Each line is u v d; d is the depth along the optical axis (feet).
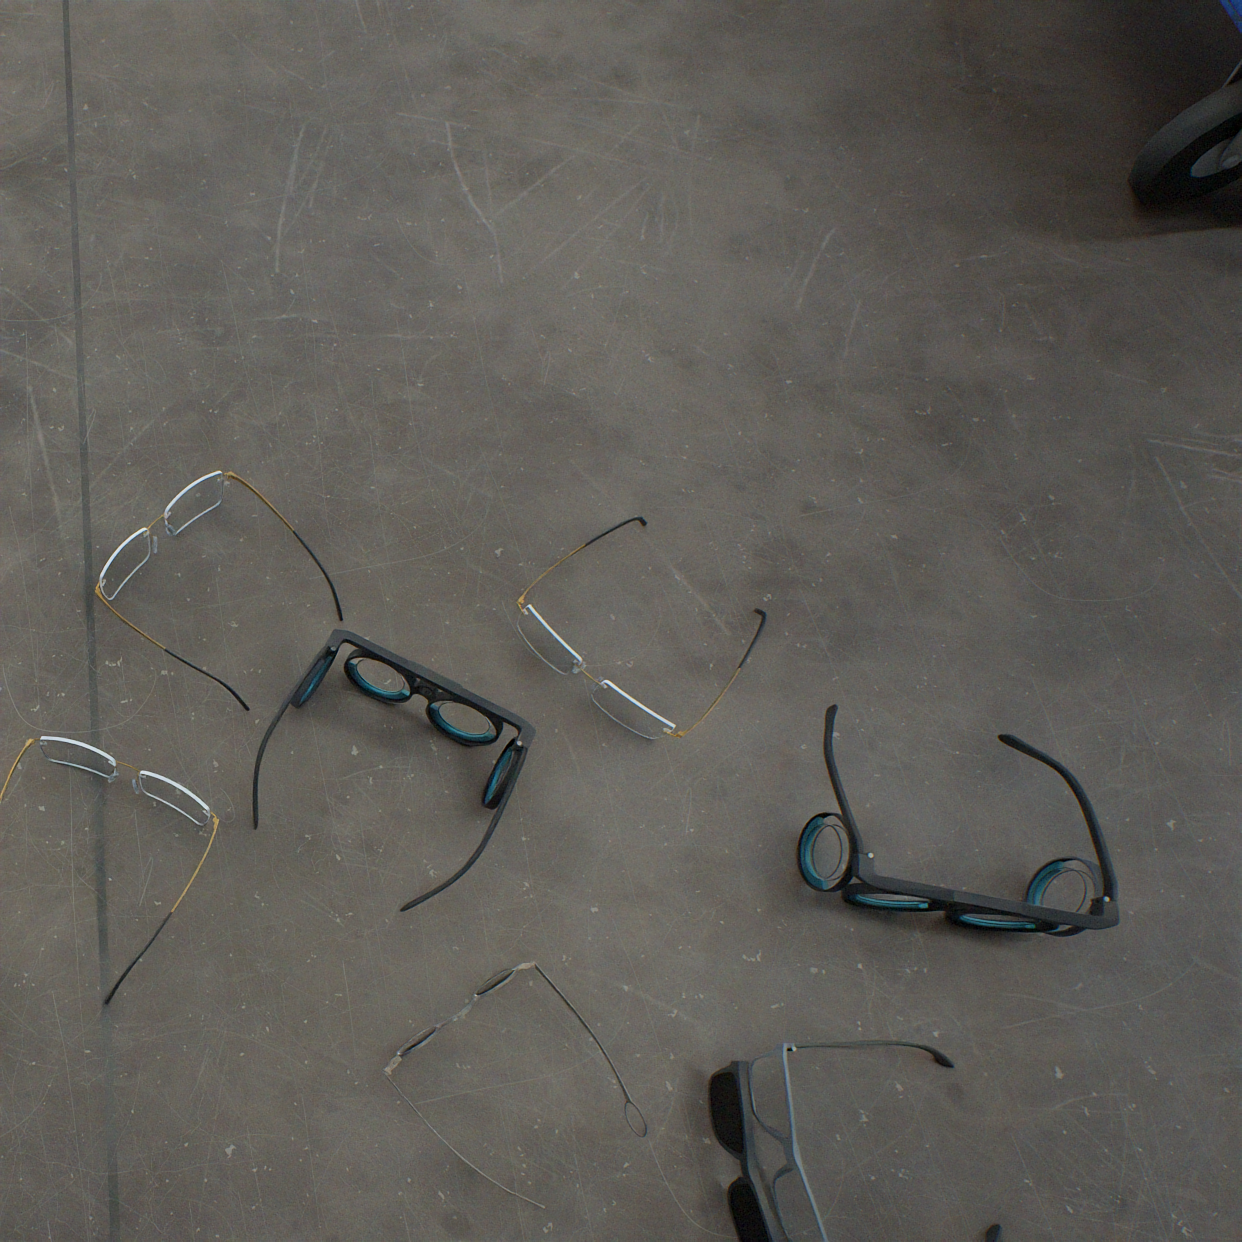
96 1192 1.836
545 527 2.253
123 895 2.016
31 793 2.096
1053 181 2.521
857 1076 1.847
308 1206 1.814
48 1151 1.863
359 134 2.671
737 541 2.222
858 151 2.580
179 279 2.533
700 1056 1.870
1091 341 2.358
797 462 2.282
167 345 2.466
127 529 2.297
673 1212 1.786
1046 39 2.683
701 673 2.122
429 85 2.720
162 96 2.748
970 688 2.086
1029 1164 1.787
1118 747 2.032
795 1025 1.881
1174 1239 1.740
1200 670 2.078
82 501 2.325
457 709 2.118
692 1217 1.782
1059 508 2.216
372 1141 1.845
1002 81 2.639
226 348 2.455
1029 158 2.549
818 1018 1.883
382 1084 1.877
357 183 2.614
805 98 2.648
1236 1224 1.743
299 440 2.358
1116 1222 1.752
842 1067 1.853
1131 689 2.071
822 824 1.909
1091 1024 1.860
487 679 2.137
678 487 2.273
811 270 2.460
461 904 1.982
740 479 2.273
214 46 2.804
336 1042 1.905
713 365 2.379
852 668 2.111
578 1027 1.896
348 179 2.620
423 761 2.083
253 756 2.102
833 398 2.335
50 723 2.146
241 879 2.017
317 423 2.371
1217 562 2.157
